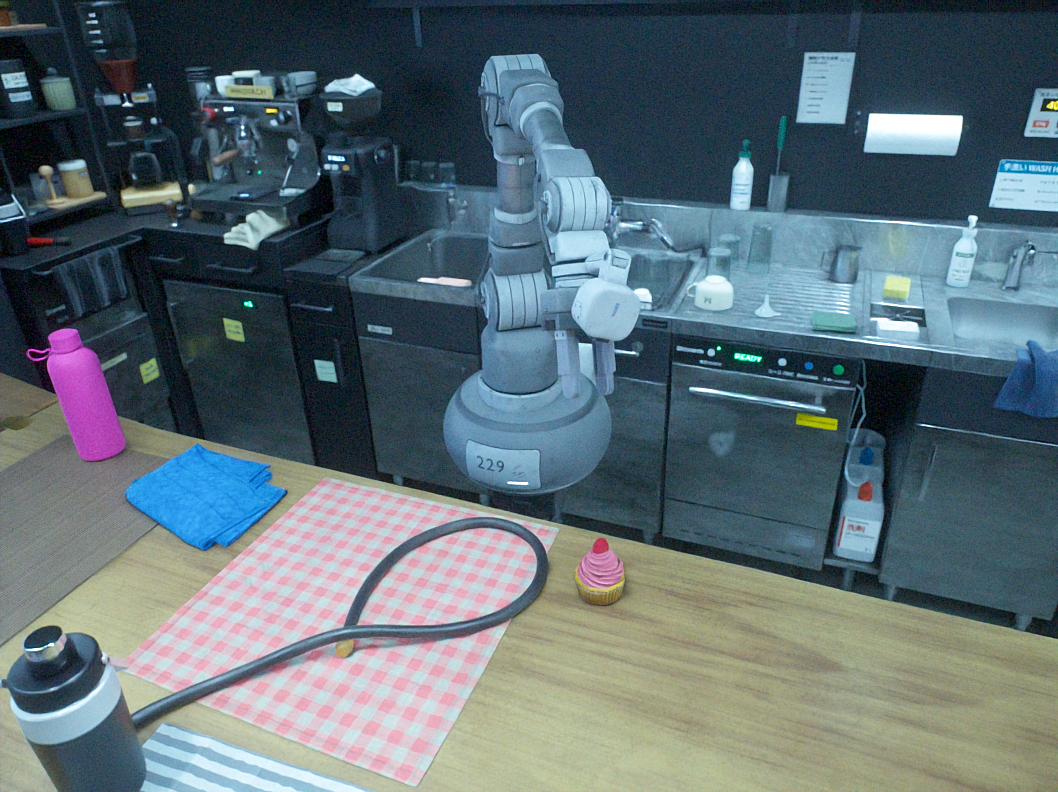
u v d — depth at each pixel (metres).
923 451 1.909
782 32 2.142
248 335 2.613
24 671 0.661
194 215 2.621
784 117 2.199
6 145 2.700
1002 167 2.086
